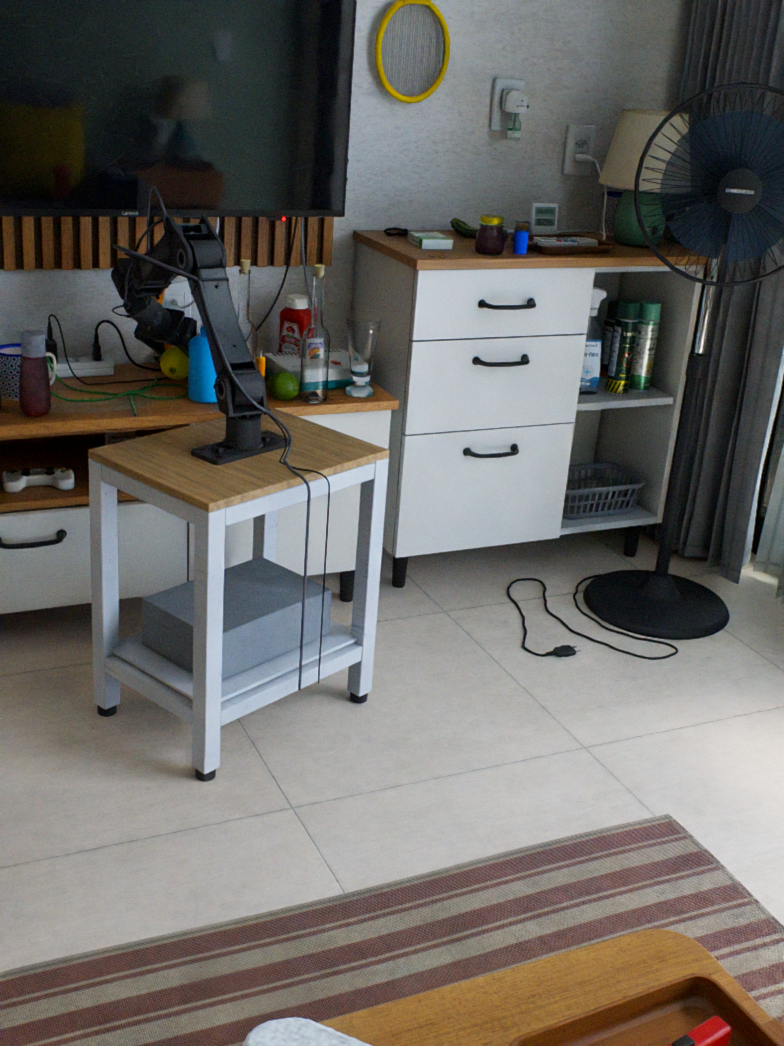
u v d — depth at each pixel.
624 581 3.095
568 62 3.019
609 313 3.205
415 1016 1.189
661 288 3.149
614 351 3.088
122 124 2.465
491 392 2.870
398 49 2.828
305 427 2.417
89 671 2.562
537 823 2.190
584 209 3.195
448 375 2.804
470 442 2.898
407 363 2.771
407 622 2.873
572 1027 1.161
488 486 2.968
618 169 2.928
